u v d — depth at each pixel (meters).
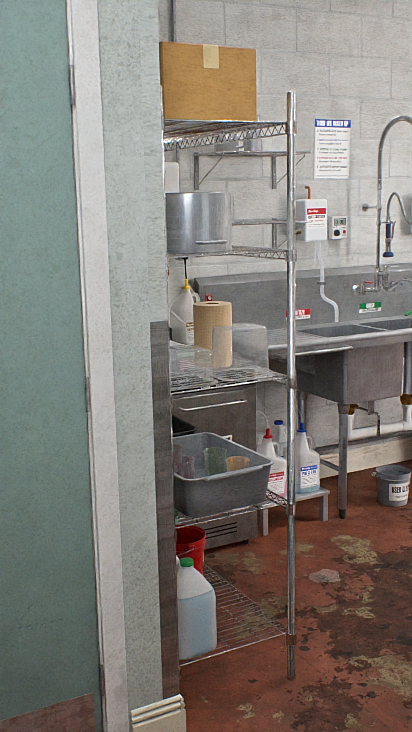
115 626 2.246
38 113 1.937
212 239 2.377
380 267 4.533
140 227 2.105
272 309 4.219
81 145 1.983
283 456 4.009
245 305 4.139
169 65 2.203
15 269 1.972
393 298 4.582
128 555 2.245
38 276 2.001
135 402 2.179
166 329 2.185
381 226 4.538
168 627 2.343
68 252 2.026
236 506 2.533
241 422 3.605
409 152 4.544
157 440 2.227
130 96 2.035
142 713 2.347
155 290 2.153
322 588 3.310
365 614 3.097
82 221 2.017
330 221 4.351
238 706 2.552
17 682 2.152
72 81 1.951
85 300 2.059
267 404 4.374
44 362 2.044
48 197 1.981
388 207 4.292
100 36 1.976
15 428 2.036
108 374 2.114
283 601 3.211
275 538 3.807
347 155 4.349
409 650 2.845
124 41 2.005
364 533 3.842
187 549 2.939
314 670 2.737
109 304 2.084
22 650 2.144
